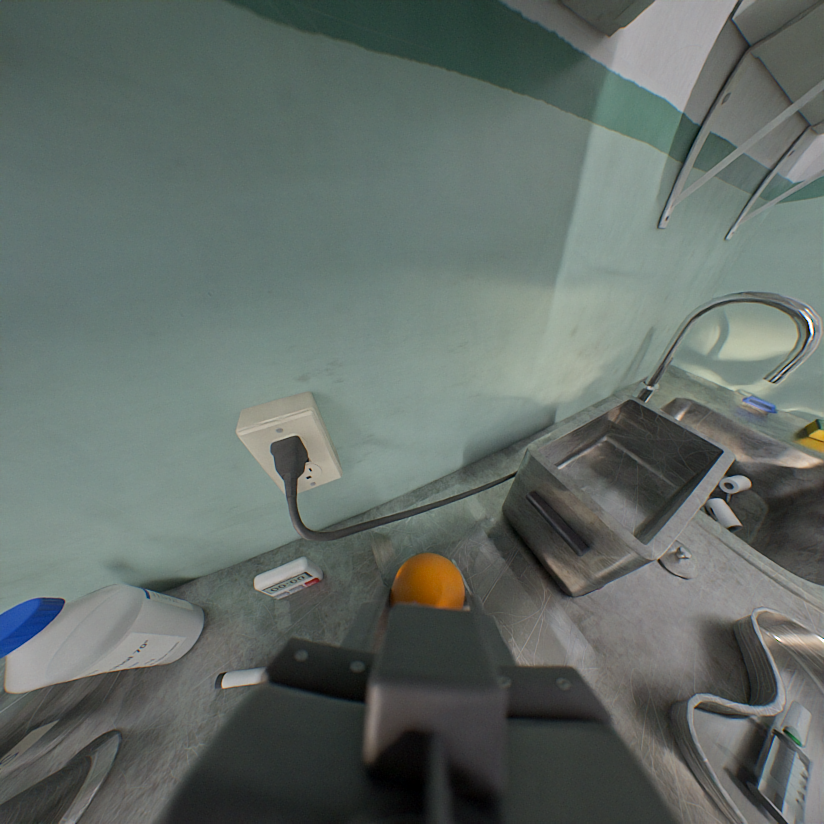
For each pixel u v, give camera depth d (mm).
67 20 85
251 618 287
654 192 295
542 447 295
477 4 125
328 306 204
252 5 96
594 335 440
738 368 670
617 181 257
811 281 503
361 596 314
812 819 173
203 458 227
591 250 307
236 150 121
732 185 373
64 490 174
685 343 790
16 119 89
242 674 230
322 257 180
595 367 524
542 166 209
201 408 200
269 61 106
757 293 355
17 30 83
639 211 304
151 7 88
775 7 198
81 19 85
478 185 197
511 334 331
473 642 58
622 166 247
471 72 144
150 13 88
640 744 190
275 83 111
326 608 301
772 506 506
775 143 358
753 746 190
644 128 228
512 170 201
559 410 564
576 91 179
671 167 281
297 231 162
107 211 110
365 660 70
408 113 146
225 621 281
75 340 131
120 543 230
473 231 221
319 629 281
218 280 156
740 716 200
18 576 197
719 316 678
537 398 475
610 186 257
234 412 217
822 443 484
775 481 510
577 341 423
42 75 87
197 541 284
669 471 340
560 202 242
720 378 722
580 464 383
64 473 168
